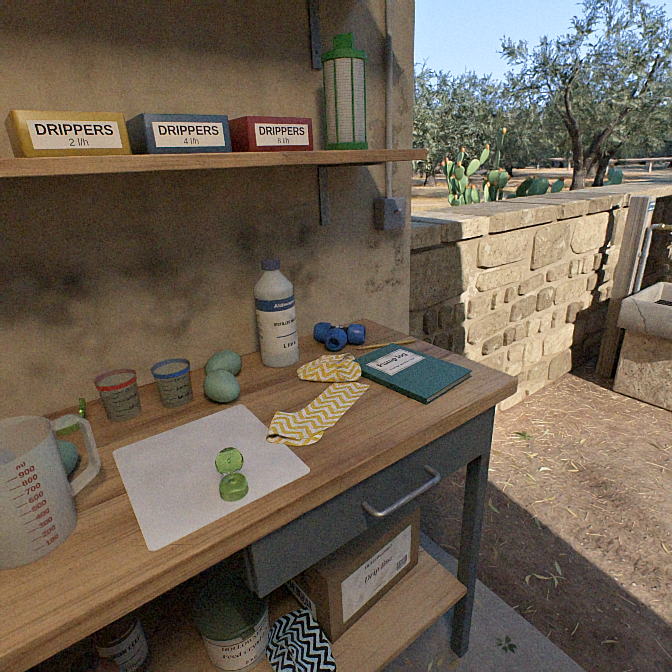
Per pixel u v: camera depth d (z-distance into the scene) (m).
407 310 1.294
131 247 0.789
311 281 1.053
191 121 0.628
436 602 1.010
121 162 0.555
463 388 0.803
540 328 2.233
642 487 1.706
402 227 1.133
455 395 0.780
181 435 0.696
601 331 2.745
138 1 0.693
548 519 1.579
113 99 0.710
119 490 0.582
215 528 0.514
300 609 0.991
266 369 0.914
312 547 0.622
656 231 2.887
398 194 1.143
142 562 0.473
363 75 0.823
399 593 1.035
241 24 0.795
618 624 1.215
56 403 0.787
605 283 2.590
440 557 1.442
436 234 1.532
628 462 1.847
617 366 2.349
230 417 0.740
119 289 0.797
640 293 2.258
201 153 0.613
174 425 0.727
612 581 1.338
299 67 0.884
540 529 1.538
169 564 0.469
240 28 0.796
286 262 0.995
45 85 0.653
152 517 0.532
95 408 0.790
